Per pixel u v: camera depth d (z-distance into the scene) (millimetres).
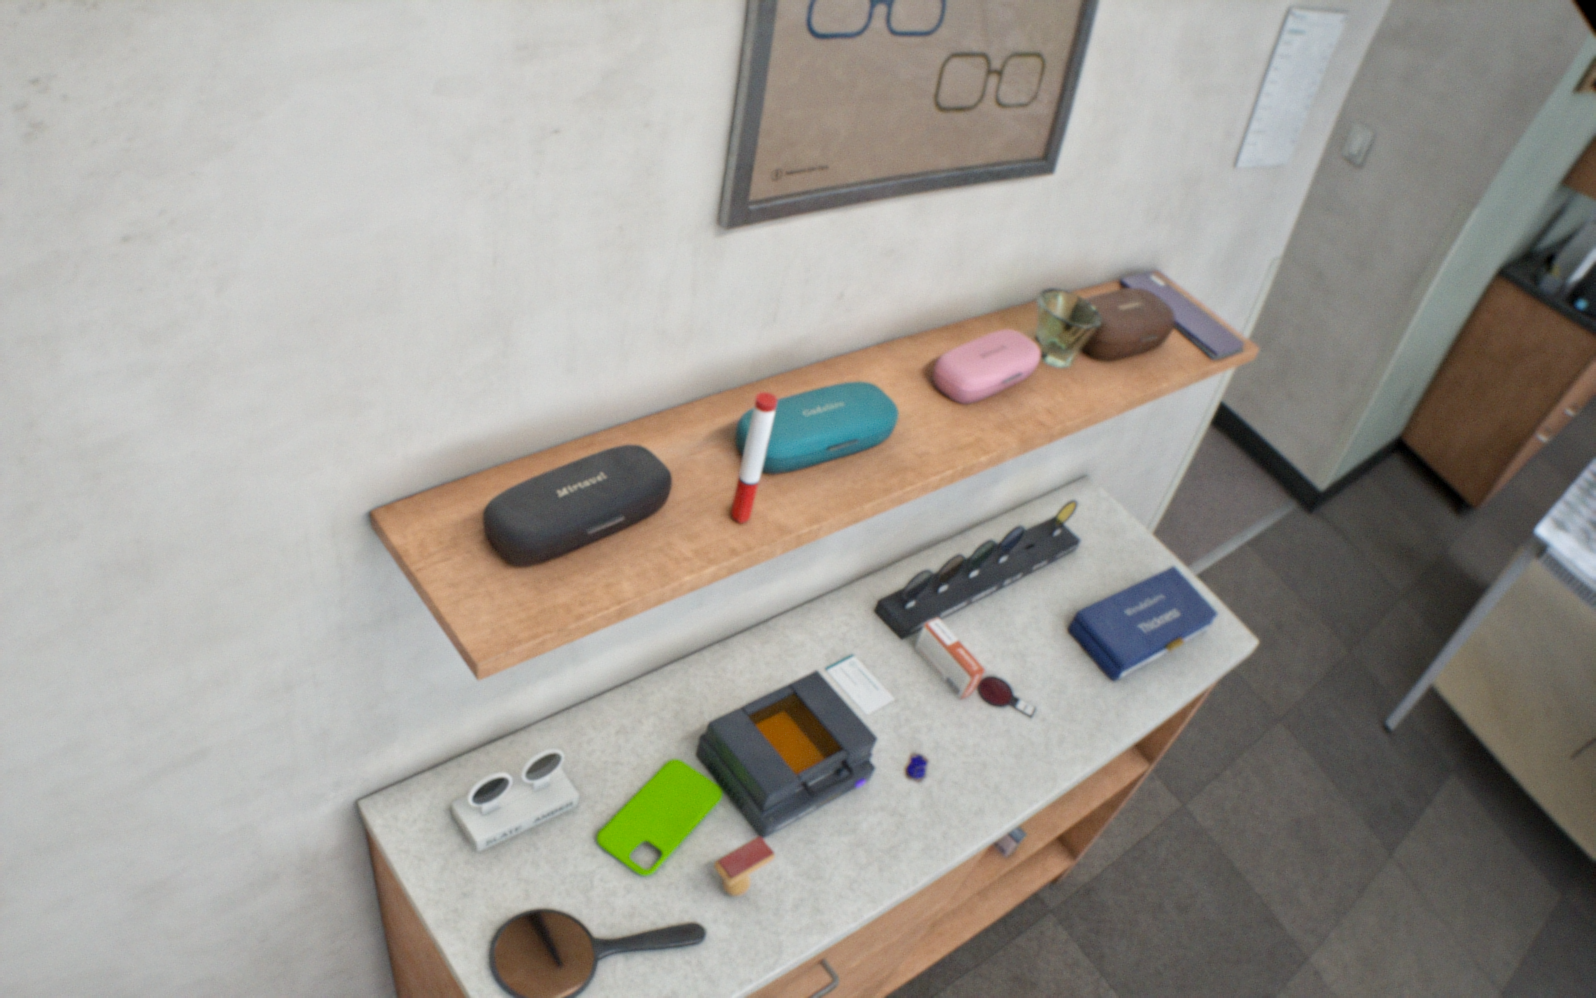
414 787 1313
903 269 1095
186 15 571
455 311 859
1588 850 1922
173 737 1055
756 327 1052
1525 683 2266
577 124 778
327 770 1229
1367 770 2346
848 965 1385
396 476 960
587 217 851
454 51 682
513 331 905
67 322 690
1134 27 961
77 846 1096
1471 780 2325
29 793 1002
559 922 1198
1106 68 995
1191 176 1237
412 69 679
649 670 1432
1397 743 2403
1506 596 2491
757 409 876
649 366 1018
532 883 1239
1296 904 2107
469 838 1264
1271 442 3024
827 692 1324
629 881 1243
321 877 1392
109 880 1167
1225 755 2371
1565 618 2450
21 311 664
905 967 1928
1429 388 3007
